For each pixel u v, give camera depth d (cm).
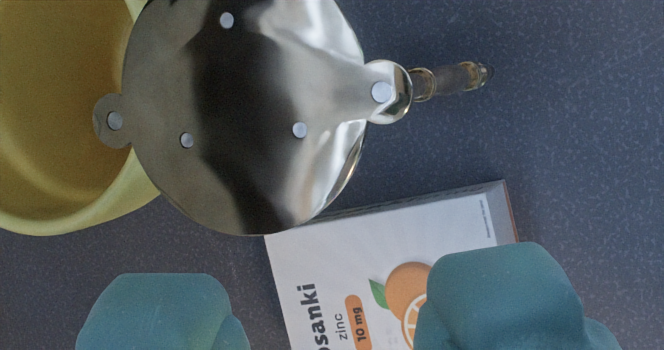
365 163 34.1
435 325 10.1
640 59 29.5
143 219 38.8
